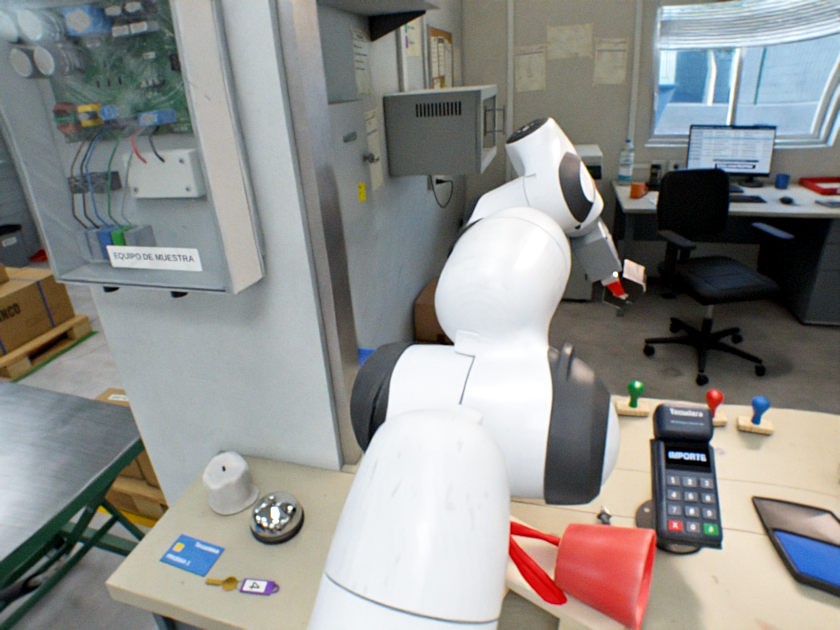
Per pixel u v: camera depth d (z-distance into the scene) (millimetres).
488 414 353
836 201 2731
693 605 594
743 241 3428
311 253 722
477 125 1938
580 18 3259
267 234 714
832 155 3140
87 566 1718
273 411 857
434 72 2750
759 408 843
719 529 596
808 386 2389
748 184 3207
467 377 376
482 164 2030
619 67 3310
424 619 244
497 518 280
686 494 628
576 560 532
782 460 800
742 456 818
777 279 3295
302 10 615
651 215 3545
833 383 2399
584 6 3223
